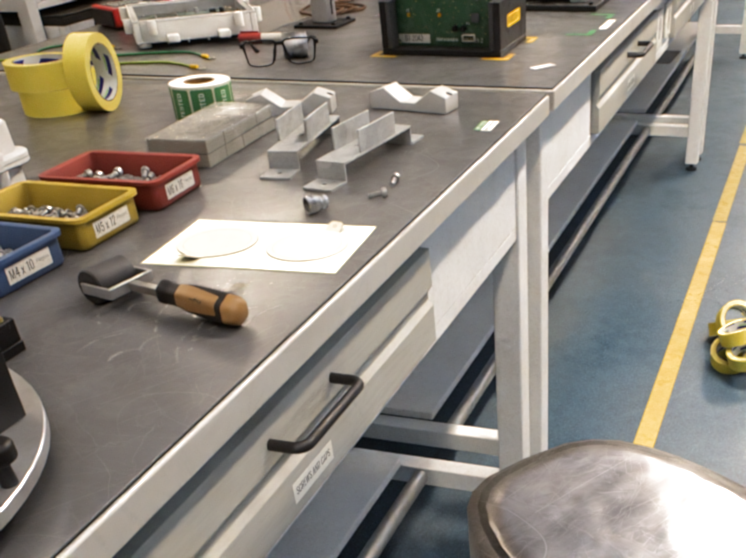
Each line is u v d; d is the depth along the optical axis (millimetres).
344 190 1098
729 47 5781
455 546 1943
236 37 1897
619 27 1859
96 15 2054
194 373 744
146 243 982
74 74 1380
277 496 850
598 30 1826
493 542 342
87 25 3955
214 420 700
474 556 355
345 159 1113
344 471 1836
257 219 1029
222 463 754
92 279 842
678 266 3074
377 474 1823
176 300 818
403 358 1088
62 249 977
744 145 4125
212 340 791
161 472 648
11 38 3939
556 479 369
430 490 2108
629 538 337
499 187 1385
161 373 747
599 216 3479
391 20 1682
